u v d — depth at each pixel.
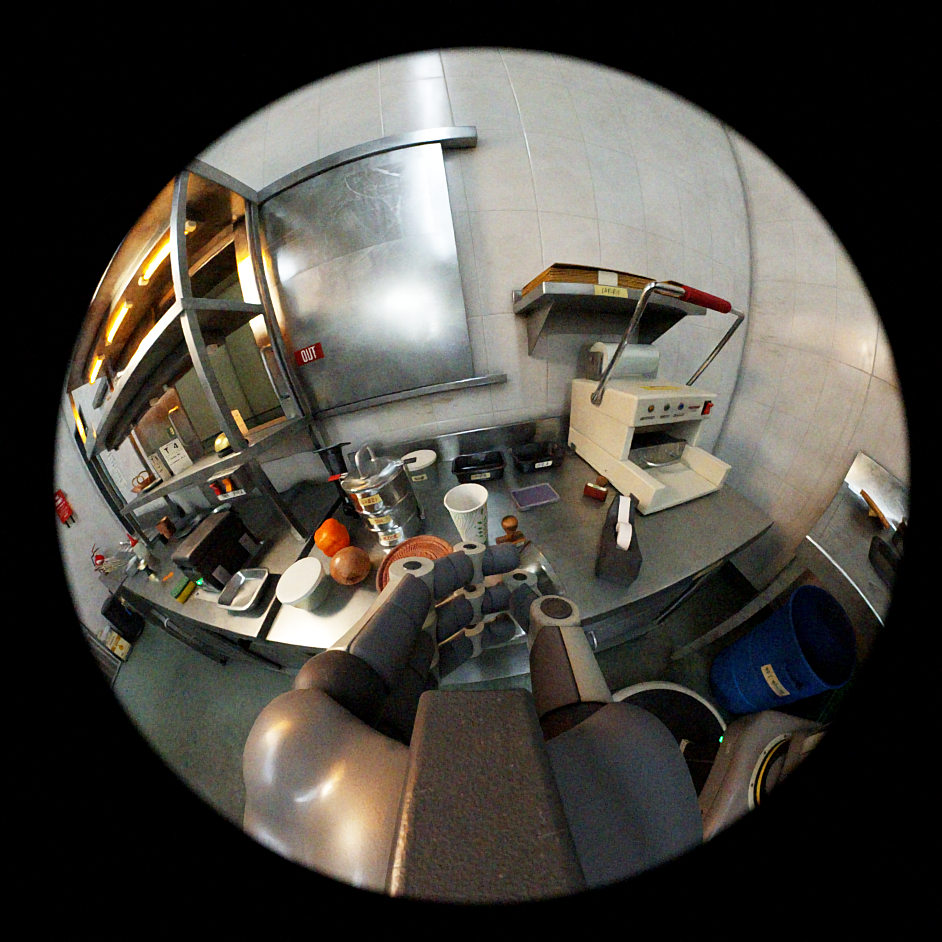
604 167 0.256
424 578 0.089
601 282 0.316
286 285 0.354
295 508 0.587
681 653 0.567
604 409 0.455
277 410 1.757
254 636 0.236
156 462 0.321
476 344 0.559
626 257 0.429
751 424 0.654
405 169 0.244
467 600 0.117
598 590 0.282
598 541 0.359
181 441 0.445
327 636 0.256
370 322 0.460
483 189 0.319
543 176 0.295
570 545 0.363
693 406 0.366
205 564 0.273
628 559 0.255
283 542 0.451
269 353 0.439
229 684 0.543
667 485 0.424
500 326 0.538
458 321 0.492
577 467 0.580
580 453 0.615
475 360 0.584
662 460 0.478
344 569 0.302
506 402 0.665
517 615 0.113
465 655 0.110
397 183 0.266
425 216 0.331
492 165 0.274
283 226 0.257
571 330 0.557
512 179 0.302
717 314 0.510
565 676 0.058
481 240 0.403
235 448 0.301
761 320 0.440
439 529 0.444
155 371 0.200
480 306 0.503
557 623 0.089
